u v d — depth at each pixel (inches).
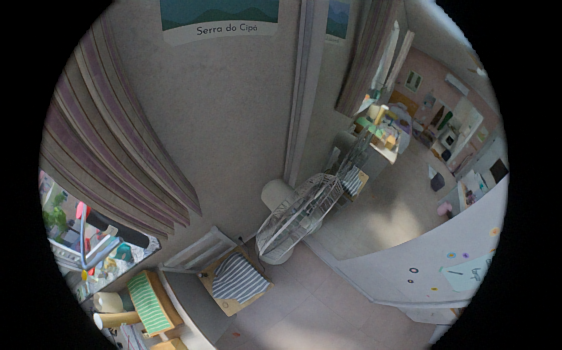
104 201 4.81
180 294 20.64
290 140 25.61
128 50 3.77
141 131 6.13
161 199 10.09
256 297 27.58
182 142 13.01
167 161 9.79
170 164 10.41
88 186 3.47
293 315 34.57
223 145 17.57
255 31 9.51
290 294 40.28
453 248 7.09
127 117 4.62
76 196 2.66
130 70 4.97
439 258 9.42
